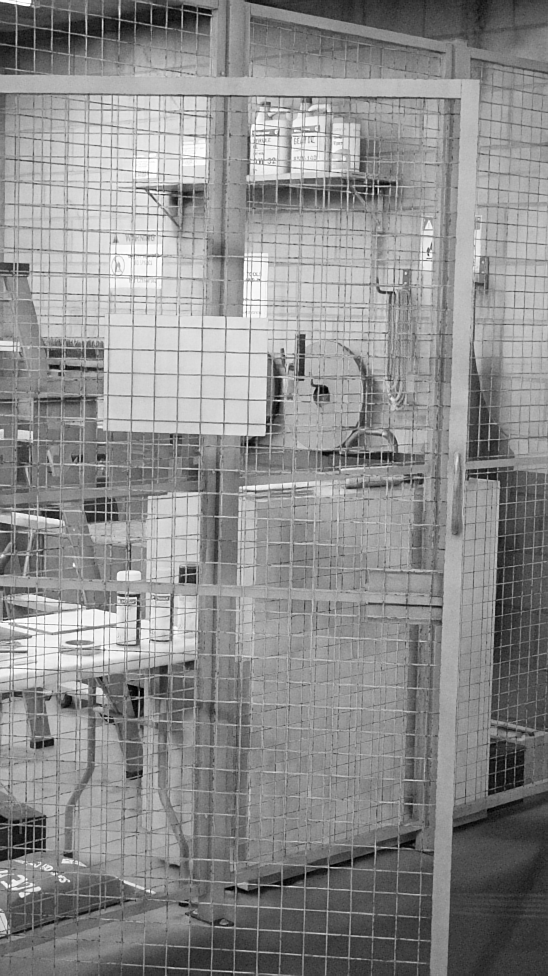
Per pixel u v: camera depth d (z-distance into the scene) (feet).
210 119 14.477
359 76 21.475
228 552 14.962
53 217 25.897
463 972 14.255
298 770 16.278
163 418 12.300
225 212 14.585
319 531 15.887
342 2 21.606
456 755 17.661
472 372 20.081
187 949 14.610
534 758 19.662
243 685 15.815
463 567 17.465
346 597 12.263
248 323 12.162
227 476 14.872
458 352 11.948
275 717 15.989
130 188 23.417
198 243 23.696
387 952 14.658
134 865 16.770
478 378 20.144
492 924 15.396
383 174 21.287
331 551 16.030
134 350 12.276
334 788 16.667
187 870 15.638
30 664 14.293
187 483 14.638
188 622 15.571
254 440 23.136
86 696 19.877
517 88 19.800
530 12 19.616
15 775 19.858
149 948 14.611
